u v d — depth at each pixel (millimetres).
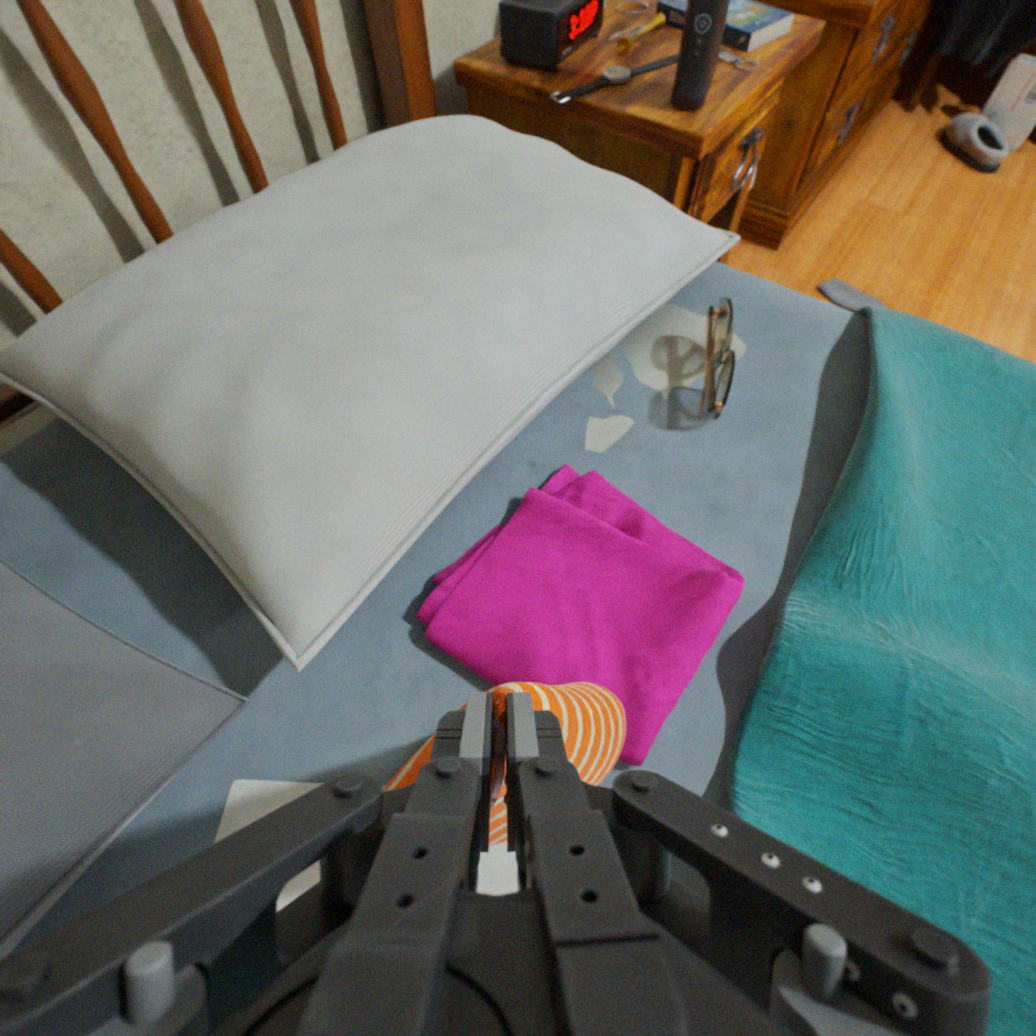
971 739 368
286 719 419
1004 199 1715
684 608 435
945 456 531
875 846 364
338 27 782
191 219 743
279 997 68
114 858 372
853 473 486
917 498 484
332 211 530
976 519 497
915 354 578
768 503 515
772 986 79
